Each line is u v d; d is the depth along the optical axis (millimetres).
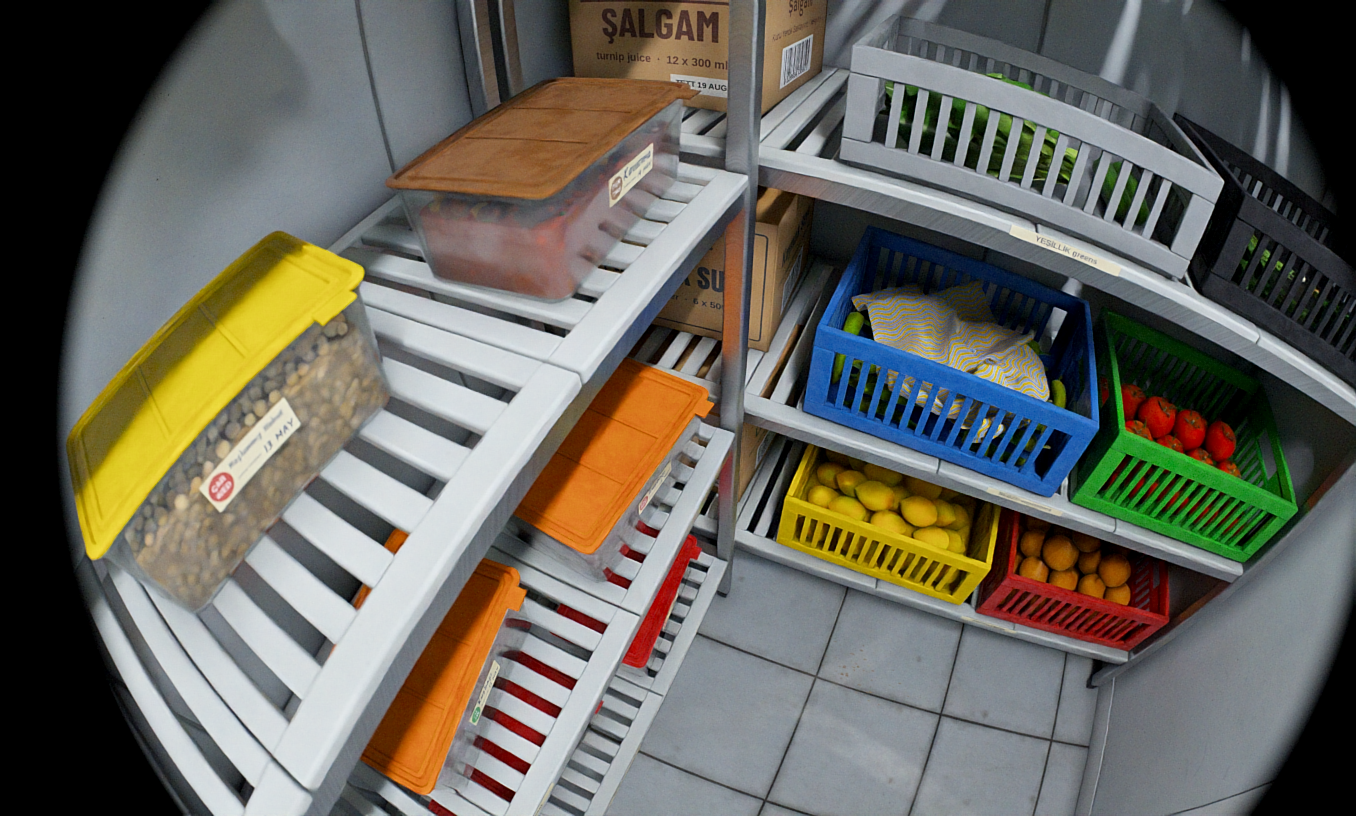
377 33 430
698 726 1126
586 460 691
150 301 308
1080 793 950
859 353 751
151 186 270
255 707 214
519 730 830
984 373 748
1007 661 1196
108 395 225
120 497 178
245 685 220
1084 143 436
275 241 326
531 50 665
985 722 1104
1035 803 960
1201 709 683
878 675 1196
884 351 731
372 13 410
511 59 600
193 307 278
